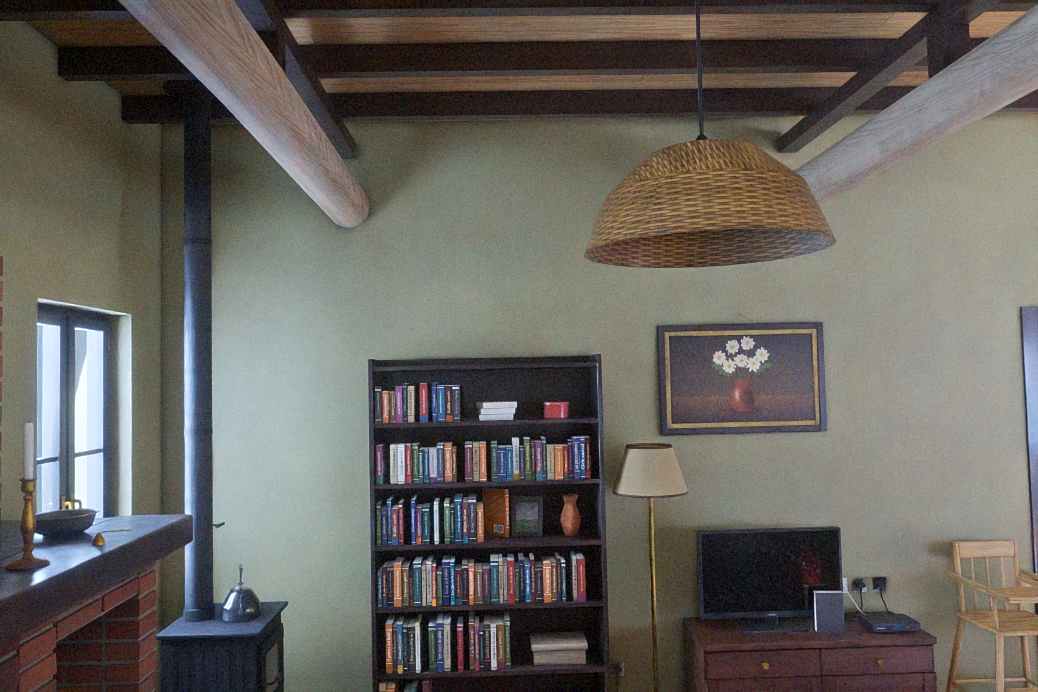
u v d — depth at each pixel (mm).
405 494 4206
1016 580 4177
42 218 3131
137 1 1746
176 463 4202
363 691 4174
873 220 4366
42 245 3127
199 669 3433
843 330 4333
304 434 4227
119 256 3774
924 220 4374
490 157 4323
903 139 3018
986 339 4353
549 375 4256
